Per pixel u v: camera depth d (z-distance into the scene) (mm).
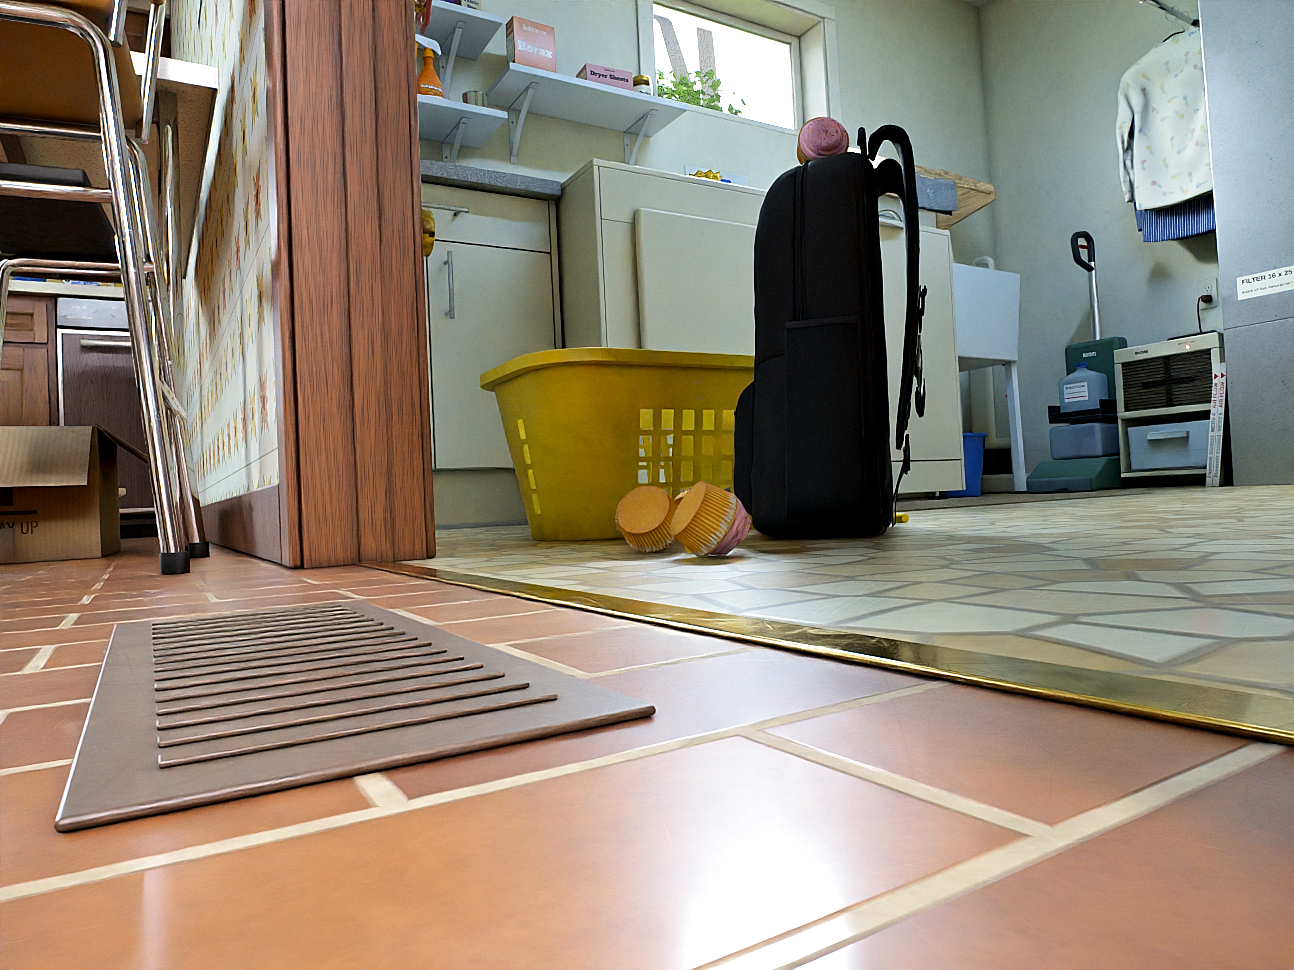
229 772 163
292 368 832
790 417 897
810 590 443
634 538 802
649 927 102
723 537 700
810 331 893
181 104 1361
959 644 273
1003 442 3772
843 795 143
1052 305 3904
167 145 1310
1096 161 3698
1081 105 3747
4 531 1273
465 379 2121
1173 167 3232
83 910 113
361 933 104
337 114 860
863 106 3724
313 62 849
